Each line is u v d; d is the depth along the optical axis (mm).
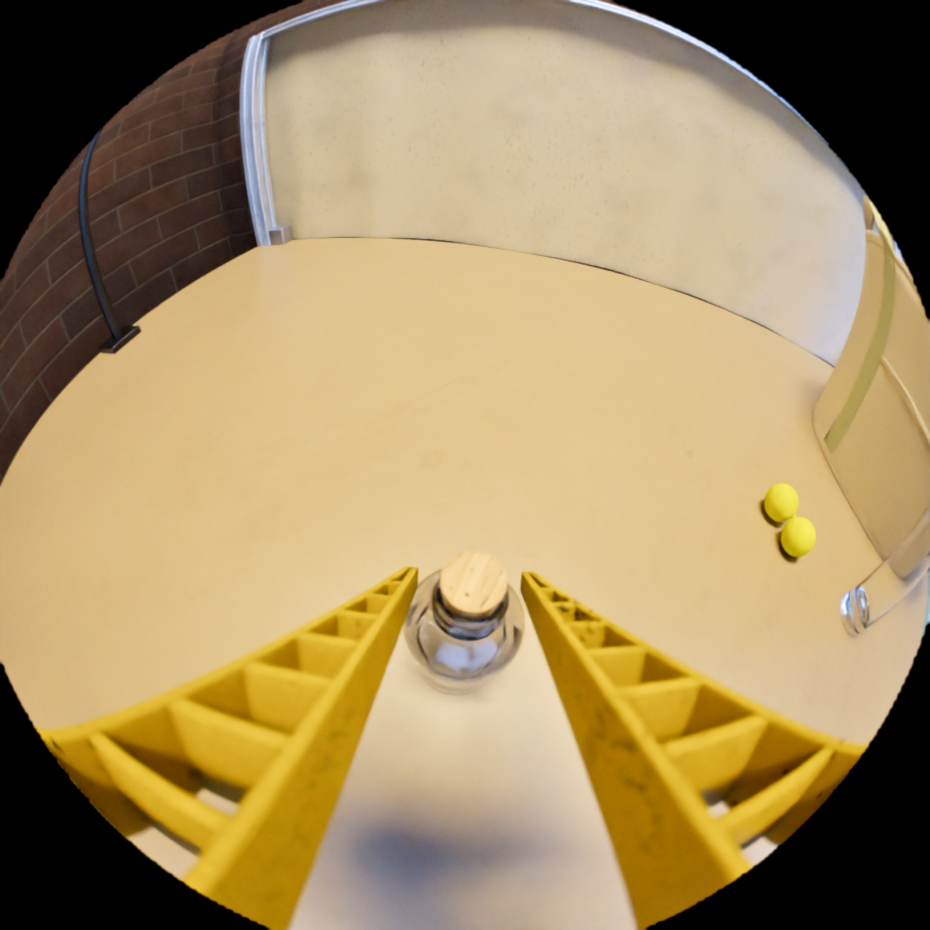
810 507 218
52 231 192
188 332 358
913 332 76
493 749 127
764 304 467
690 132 297
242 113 360
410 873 84
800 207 286
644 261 507
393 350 318
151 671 128
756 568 184
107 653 125
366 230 594
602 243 513
